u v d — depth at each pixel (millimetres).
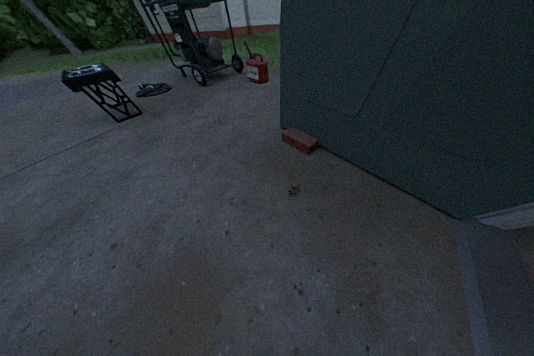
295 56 482
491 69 228
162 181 576
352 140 529
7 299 326
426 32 257
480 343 255
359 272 351
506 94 231
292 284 341
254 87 1307
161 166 637
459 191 373
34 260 385
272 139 743
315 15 365
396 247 385
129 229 444
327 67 428
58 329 291
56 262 382
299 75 518
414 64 295
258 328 291
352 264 364
